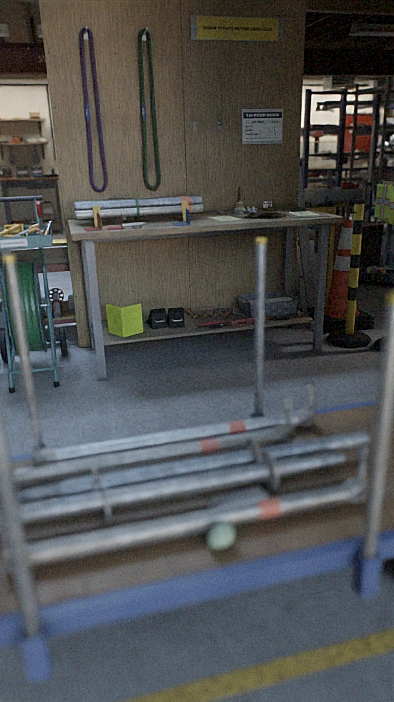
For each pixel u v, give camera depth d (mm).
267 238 3810
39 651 1186
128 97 3261
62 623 1236
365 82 9723
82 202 3108
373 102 7208
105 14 3080
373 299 4703
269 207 3599
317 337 3507
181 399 2935
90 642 1503
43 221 8800
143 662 1440
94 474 1548
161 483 1550
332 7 4896
